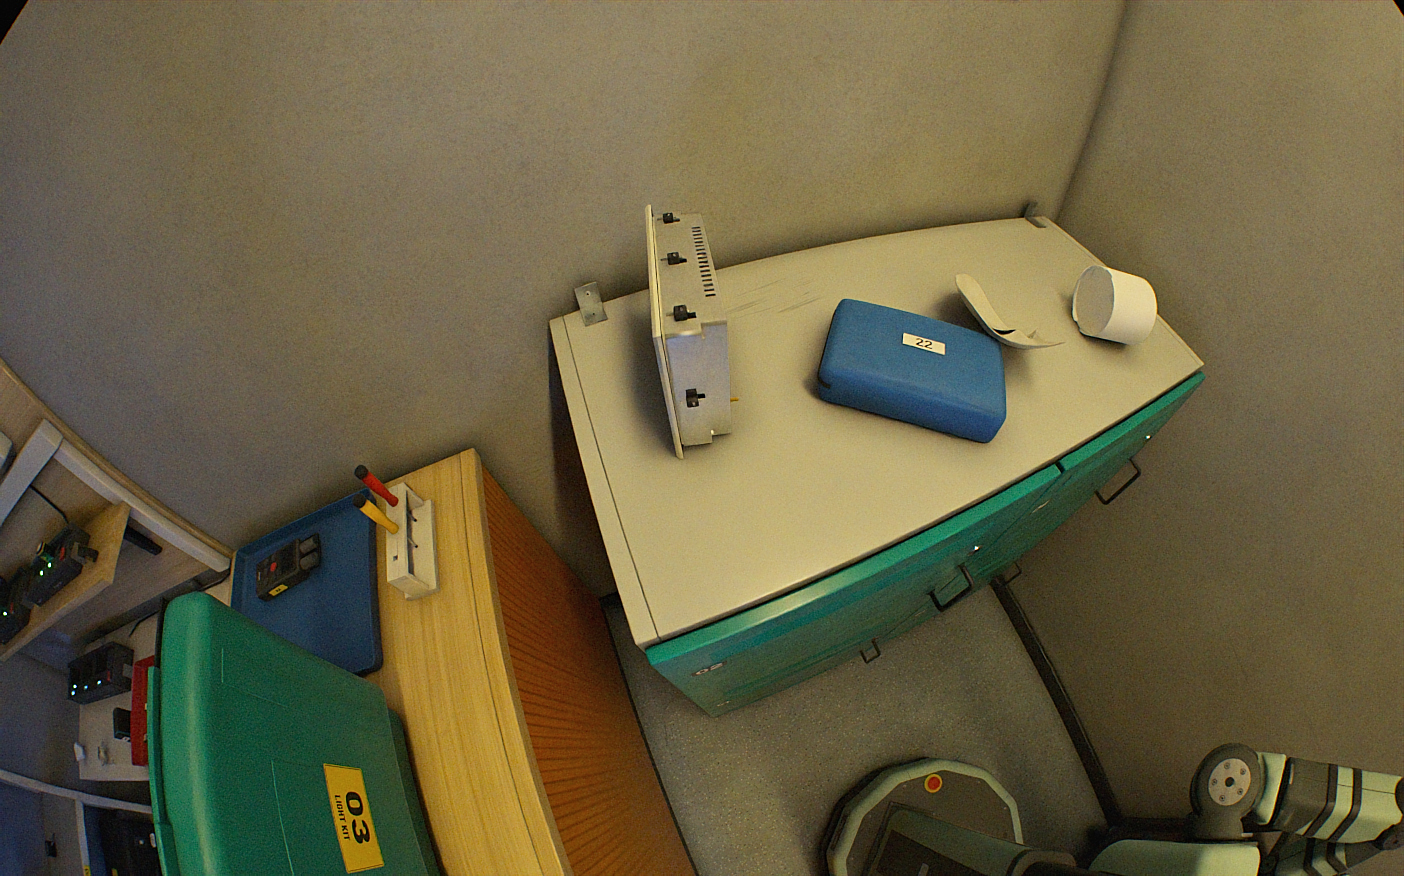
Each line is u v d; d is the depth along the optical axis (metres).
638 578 0.396
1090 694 1.024
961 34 0.410
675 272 0.377
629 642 1.423
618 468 0.455
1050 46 0.428
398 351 0.535
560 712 0.662
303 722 0.246
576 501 0.969
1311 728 0.322
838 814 1.024
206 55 0.156
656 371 0.521
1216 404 0.543
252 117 0.234
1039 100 0.514
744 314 0.565
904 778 0.950
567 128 0.409
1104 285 0.473
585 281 0.578
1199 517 0.628
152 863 0.419
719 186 0.532
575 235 0.519
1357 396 0.253
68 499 0.316
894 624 0.925
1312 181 0.219
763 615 0.383
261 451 0.530
